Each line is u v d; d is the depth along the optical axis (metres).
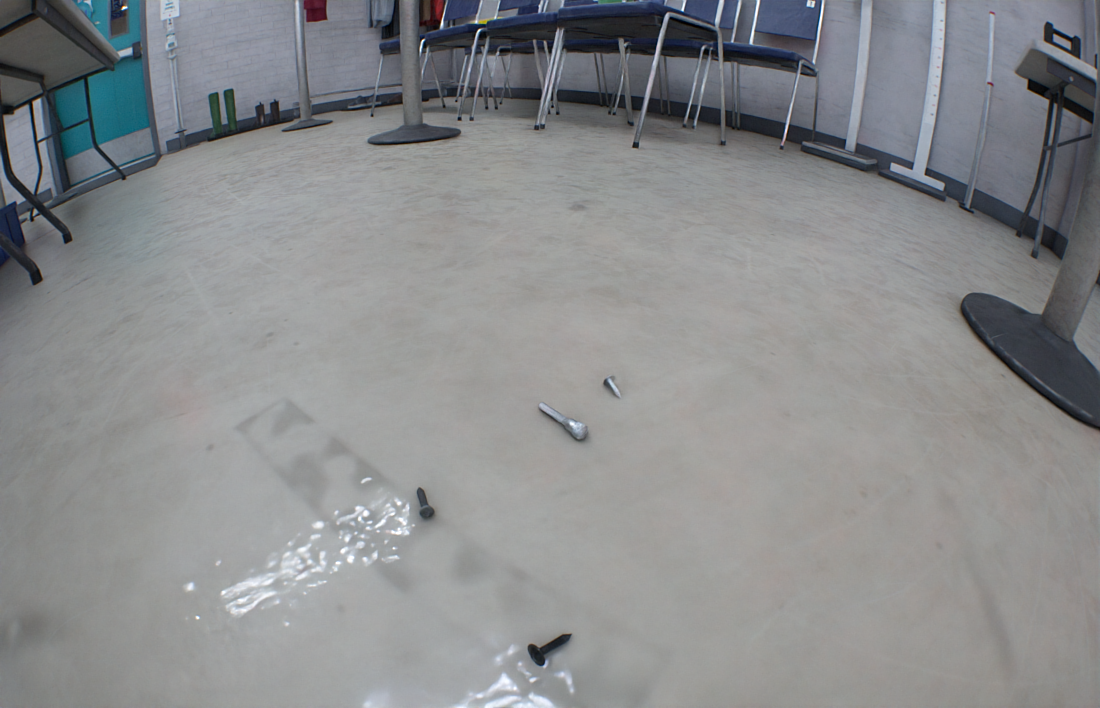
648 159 1.066
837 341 0.368
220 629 0.154
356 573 0.191
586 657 0.162
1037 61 0.592
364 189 0.789
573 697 0.147
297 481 0.235
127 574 0.164
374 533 0.211
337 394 0.301
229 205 0.783
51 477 0.202
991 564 0.161
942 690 0.113
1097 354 0.367
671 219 0.638
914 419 0.276
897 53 1.397
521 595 0.187
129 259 0.568
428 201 0.697
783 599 0.176
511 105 2.728
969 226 0.988
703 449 0.262
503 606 0.182
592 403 0.298
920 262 0.591
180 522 0.200
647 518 0.222
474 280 0.449
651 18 1.050
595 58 2.600
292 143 1.605
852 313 0.416
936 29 1.136
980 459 0.232
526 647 0.166
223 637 0.151
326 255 0.514
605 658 0.161
